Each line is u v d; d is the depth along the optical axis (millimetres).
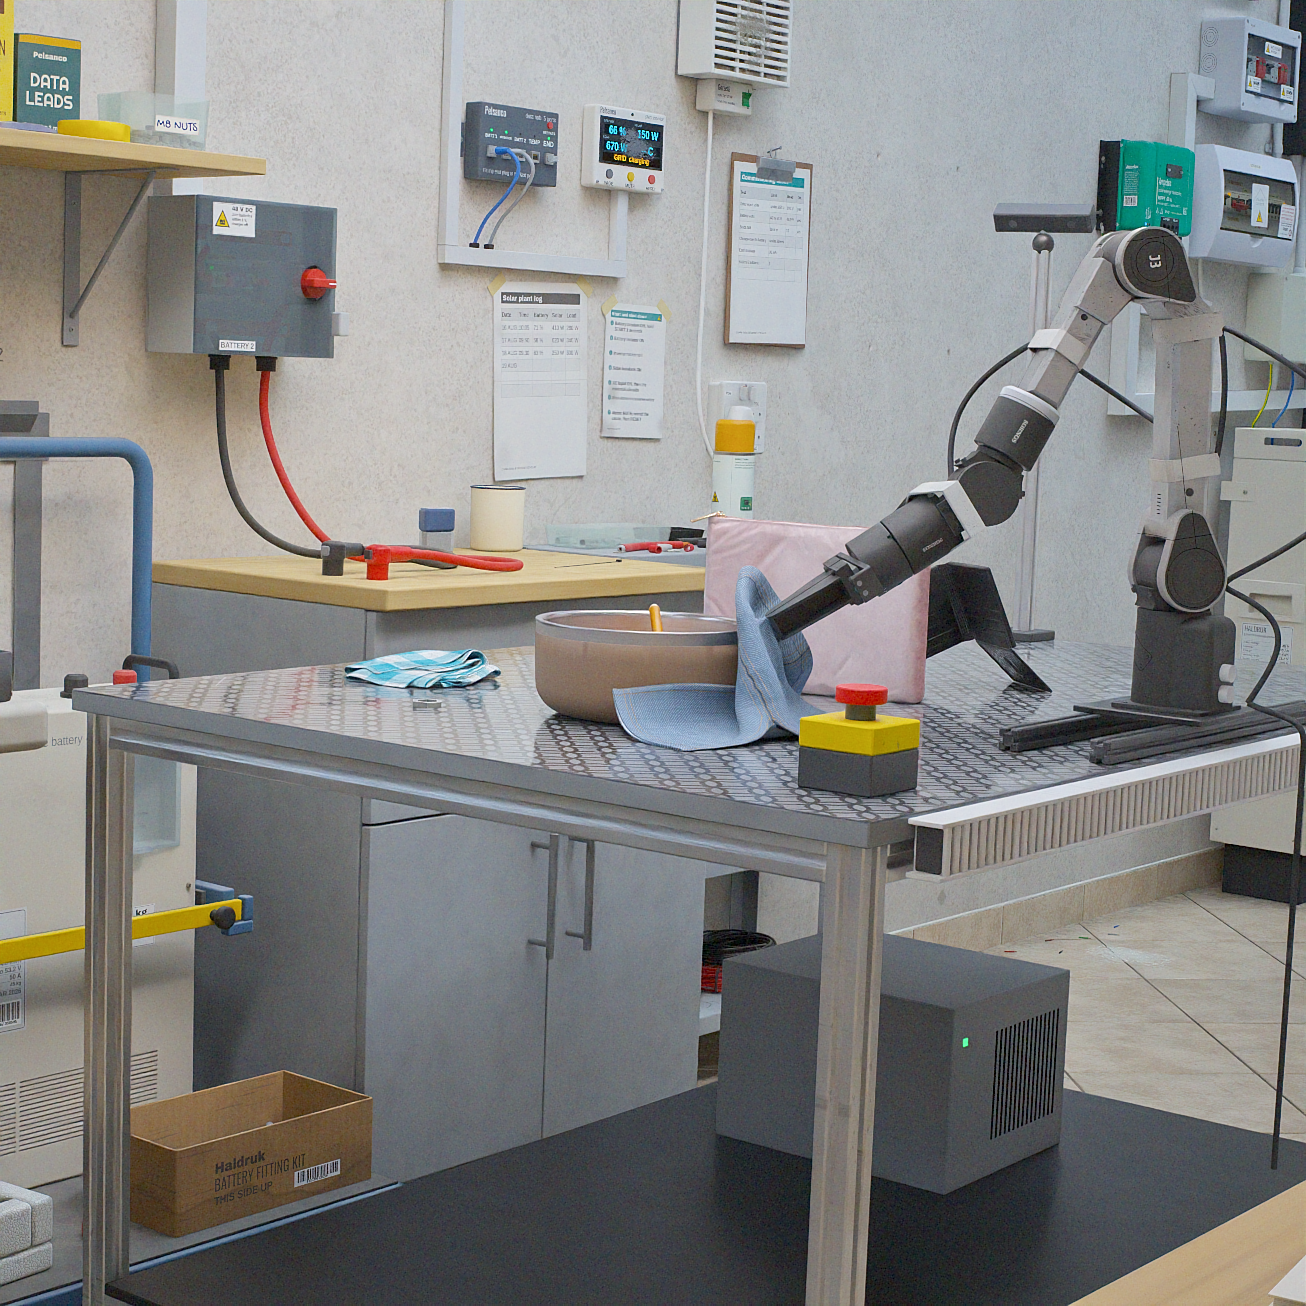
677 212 3968
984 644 2607
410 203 3509
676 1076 3469
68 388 3086
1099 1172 2797
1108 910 5299
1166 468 2213
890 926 4660
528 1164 2753
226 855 3126
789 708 2188
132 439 3171
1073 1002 4512
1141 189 4947
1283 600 5420
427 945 3051
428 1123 3084
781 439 4243
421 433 3573
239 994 3127
